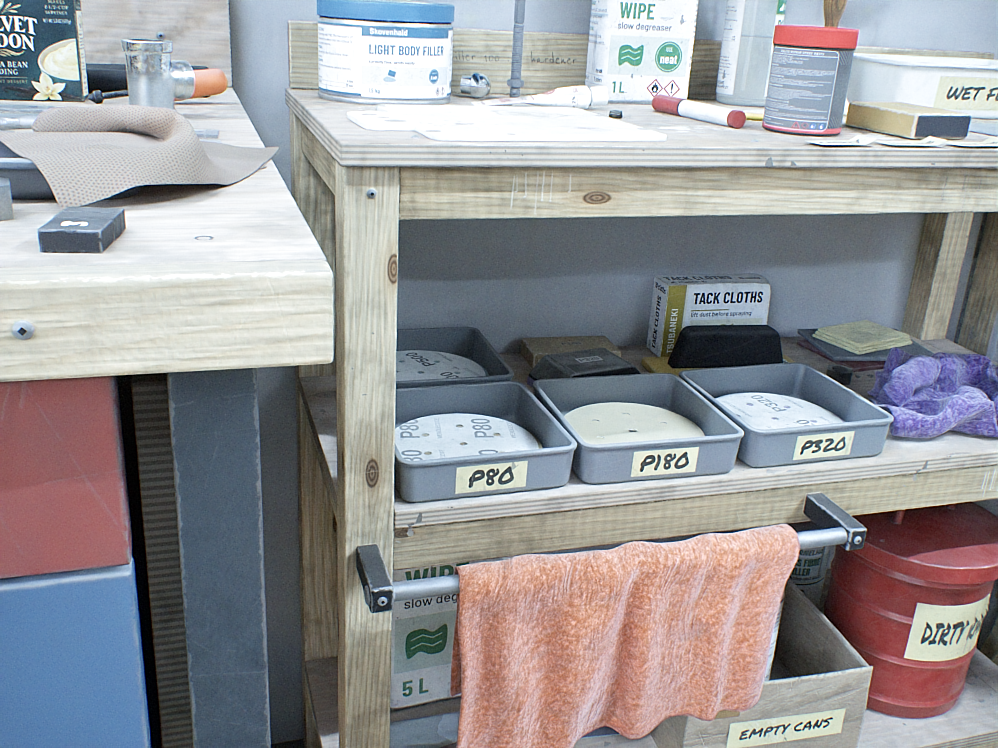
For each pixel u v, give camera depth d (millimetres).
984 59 1308
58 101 869
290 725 1400
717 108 970
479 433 1007
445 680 1244
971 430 1100
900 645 1231
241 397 459
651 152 813
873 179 906
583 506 939
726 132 922
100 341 392
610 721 962
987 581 1179
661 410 1086
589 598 876
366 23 947
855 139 890
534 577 858
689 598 916
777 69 925
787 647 1339
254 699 522
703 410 1046
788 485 1005
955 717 1276
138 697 487
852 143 875
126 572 463
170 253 421
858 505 1047
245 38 1061
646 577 890
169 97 788
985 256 1441
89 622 465
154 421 498
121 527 452
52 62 856
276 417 1227
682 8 1095
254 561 492
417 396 1035
